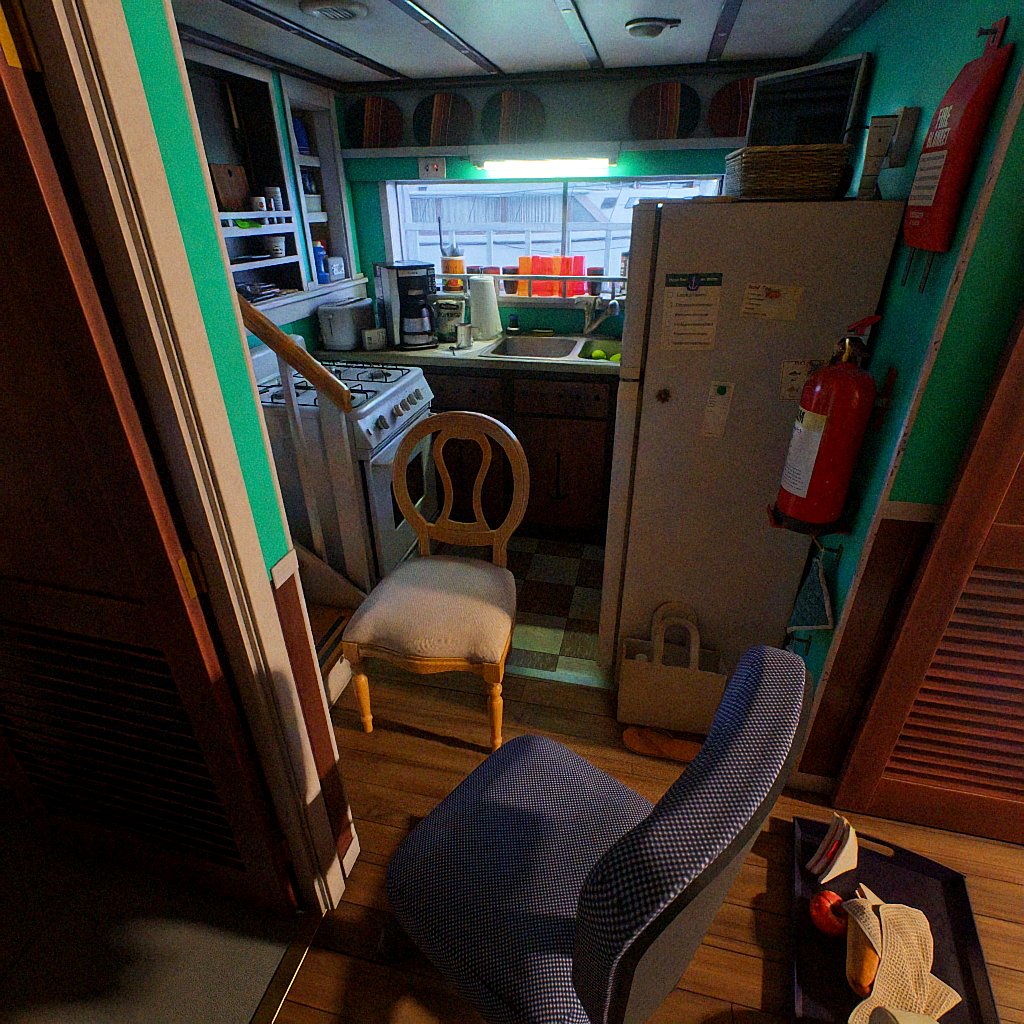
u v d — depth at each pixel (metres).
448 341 2.842
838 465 1.303
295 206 2.476
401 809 1.645
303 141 2.657
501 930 0.926
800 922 1.374
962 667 1.360
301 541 2.220
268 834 1.254
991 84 0.954
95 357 0.760
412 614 1.670
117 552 0.944
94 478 0.878
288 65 2.254
